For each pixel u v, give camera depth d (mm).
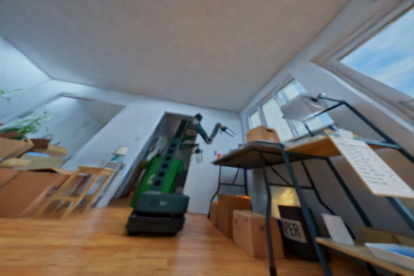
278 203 1401
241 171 2176
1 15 1840
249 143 1051
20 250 578
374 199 773
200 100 3261
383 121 848
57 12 1744
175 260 613
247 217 848
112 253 621
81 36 2018
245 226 832
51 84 2863
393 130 794
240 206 1109
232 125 3003
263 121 2419
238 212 954
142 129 2526
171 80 2714
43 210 1022
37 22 1884
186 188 1886
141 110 2889
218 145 2528
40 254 563
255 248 725
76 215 1144
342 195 918
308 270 634
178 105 3298
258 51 1993
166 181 1930
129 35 1940
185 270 548
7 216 940
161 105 3156
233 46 1956
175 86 2871
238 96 2996
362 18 1255
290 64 2062
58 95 2712
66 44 2166
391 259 421
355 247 532
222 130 1633
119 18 1746
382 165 542
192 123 1603
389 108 920
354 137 658
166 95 3195
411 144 714
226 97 3066
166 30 1832
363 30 1318
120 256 603
